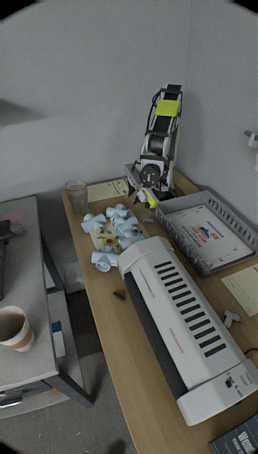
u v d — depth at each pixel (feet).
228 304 2.000
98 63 2.588
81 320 4.889
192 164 3.574
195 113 3.134
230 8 1.911
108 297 2.067
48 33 2.171
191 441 1.244
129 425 1.330
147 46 2.643
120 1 2.174
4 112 2.544
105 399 3.736
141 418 1.362
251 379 1.239
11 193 3.265
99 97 2.870
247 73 2.109
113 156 3.523
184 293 1.712
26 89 2.479
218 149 2.906
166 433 1.290
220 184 3.064
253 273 2.253
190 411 1.229
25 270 2.299
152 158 2.078
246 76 2.134
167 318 1.615
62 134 3.008
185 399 1.279
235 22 1.961
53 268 4.214
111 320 1.900
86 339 4.573
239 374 1.266
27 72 2.363
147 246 2.084
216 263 2.335
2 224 2.770
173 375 1.443
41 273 2.272
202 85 2.811
